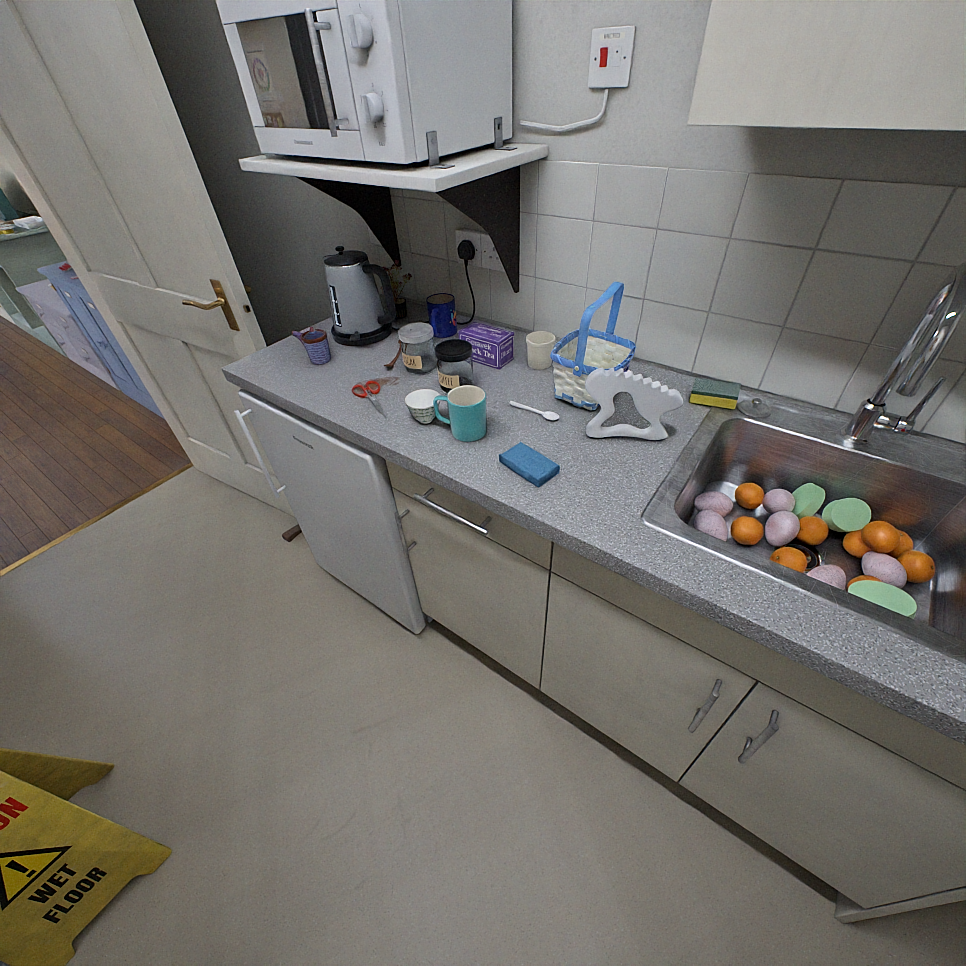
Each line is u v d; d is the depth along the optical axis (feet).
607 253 3.657
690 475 2.913
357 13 2.486
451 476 3.019
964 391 2.853
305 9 2.495
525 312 4.426
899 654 2.028
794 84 1.875
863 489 3.095
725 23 1.893
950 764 2.128
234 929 3.688
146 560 6.525
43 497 7.613
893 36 1.665
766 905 3.645
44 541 6.886
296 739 4.703
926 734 2.112
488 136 3.296
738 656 2.554
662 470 2.967
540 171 3.604
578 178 3.470
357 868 3.930
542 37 3.119
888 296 2.812
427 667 5.192
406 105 2.687
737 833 3.983
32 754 3.589
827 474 3.180
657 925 3.592
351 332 4.397
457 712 4.822
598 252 3.694
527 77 3.307
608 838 3.999
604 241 3.618
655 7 2.710
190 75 5.318
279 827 4.167
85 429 9.025
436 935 3.609
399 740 4.651
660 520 2.648
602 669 3.516
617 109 3.100
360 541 4.669
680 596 2.365
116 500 7.475
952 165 2.389
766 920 3.584
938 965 3.371
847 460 3.063
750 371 3.525
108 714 4.976
